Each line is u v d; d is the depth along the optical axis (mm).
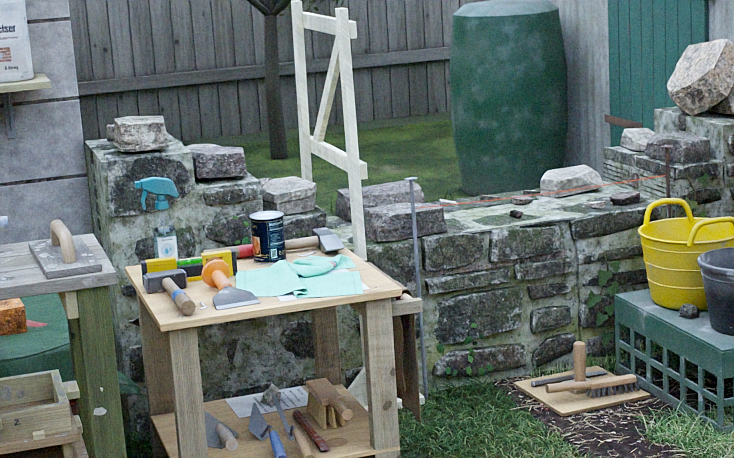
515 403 3742
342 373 3766
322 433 3267
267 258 3343
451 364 3846
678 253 3603
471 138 6302
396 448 3162
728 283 3392
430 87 8667
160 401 3456
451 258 3797
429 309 3830
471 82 6231
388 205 3851
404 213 3744
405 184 4118
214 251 3260
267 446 3208
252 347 3675
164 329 2914
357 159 3604
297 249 3481
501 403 3723
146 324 3405
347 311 3747
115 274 2659
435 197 6456
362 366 3779
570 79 6502
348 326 3749
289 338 3699
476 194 6398
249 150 8095
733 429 3379
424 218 3776
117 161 3476
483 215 4019
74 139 3831
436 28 8601
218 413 3444
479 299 3839
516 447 3404
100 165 3518
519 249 3856
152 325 3411
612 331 3999
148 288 3150
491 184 6320
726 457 3255
